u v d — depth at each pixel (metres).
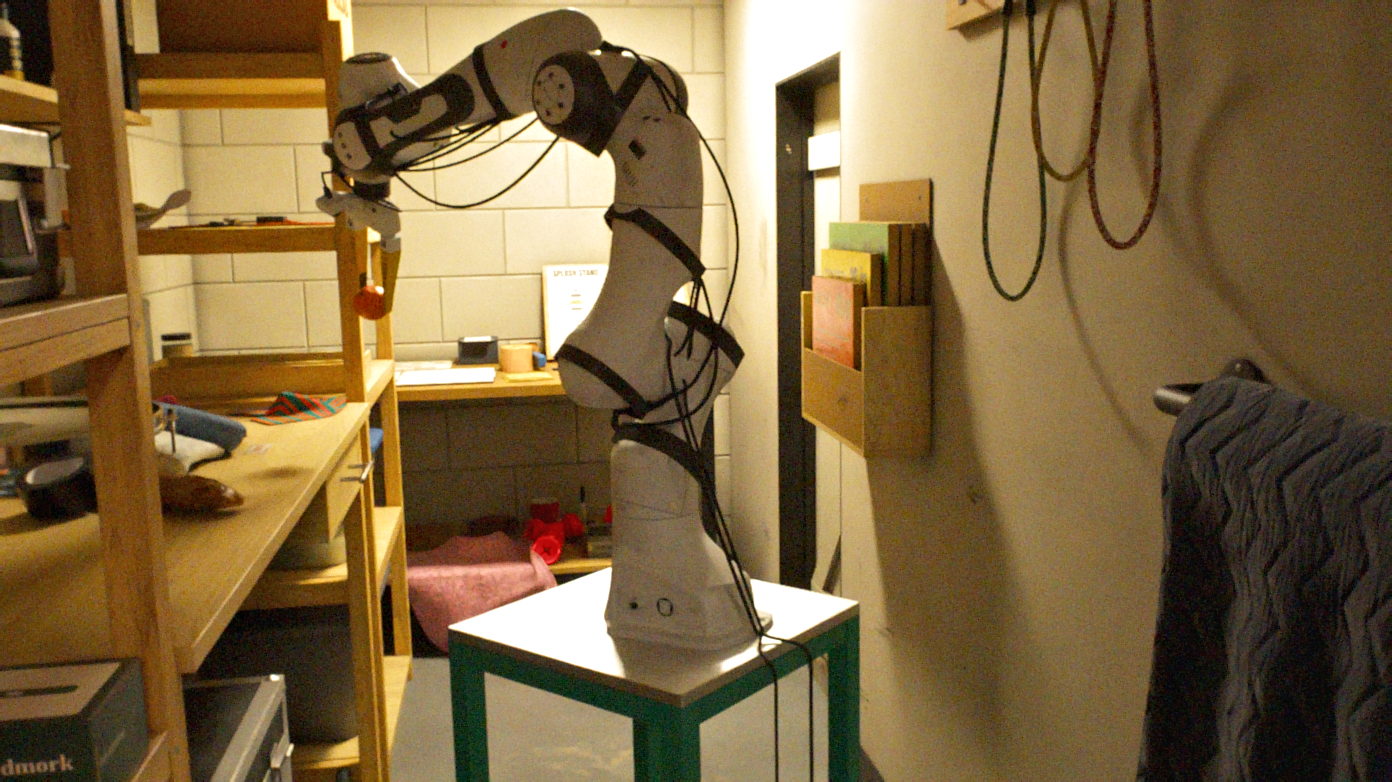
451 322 3.778
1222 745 1.003
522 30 1.516
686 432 1.374
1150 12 1.249
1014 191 1.678
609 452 3.917
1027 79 1.621
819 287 2.291
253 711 1.611
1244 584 0.954
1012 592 1.745
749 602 1.509
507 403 3.842
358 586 2.433
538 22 1.504
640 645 1.461
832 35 2.552
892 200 2.190
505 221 3.757
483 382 3.236
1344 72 1.014
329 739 2.655
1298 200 1.080
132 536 0.974
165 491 1.534
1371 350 0.997
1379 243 0.982
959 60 1.857
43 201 0.880
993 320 1.770
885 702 2.385
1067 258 1.528
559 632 1.512
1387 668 0.765
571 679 1.414
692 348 1.487
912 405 2.038
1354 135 1.006
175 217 3.475
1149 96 1.319
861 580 2.514
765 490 3.443
